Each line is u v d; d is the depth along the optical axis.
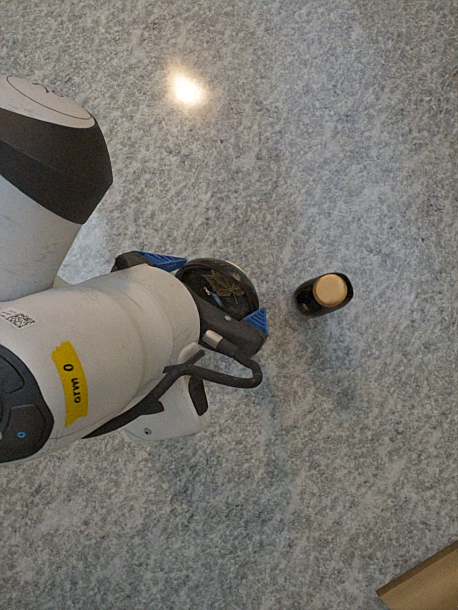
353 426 0.668
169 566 0.644
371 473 0.660
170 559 0.645
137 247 0.699
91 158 0.312
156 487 0.657
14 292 0.326
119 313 0.329
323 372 0.677
